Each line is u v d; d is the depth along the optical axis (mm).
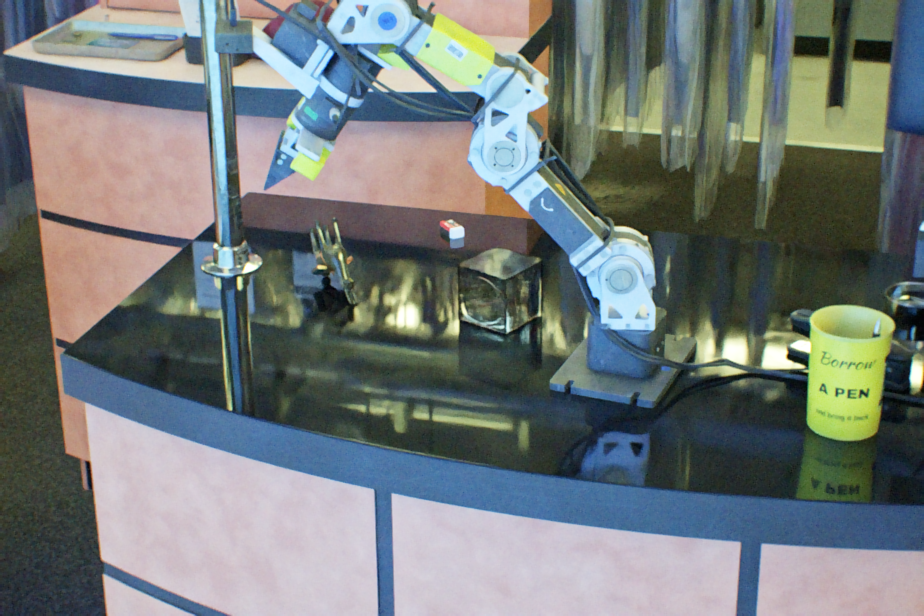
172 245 3168
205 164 3069
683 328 2119
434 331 2115
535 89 1846
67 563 3306
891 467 1797
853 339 1794
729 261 2318
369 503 1901
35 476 3617
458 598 1906
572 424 1888
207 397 1953
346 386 1977
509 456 1822
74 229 3257
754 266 2301
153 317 2158
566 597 1861
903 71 1812
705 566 1805
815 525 1747
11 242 4841
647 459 1815
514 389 1968
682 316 2152
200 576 2077
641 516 1777
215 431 1946
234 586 2051
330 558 1957
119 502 2121
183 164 3084
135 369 2021
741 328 2118
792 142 5609
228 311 2174
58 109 3163
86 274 3285
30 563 3307
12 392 3979
